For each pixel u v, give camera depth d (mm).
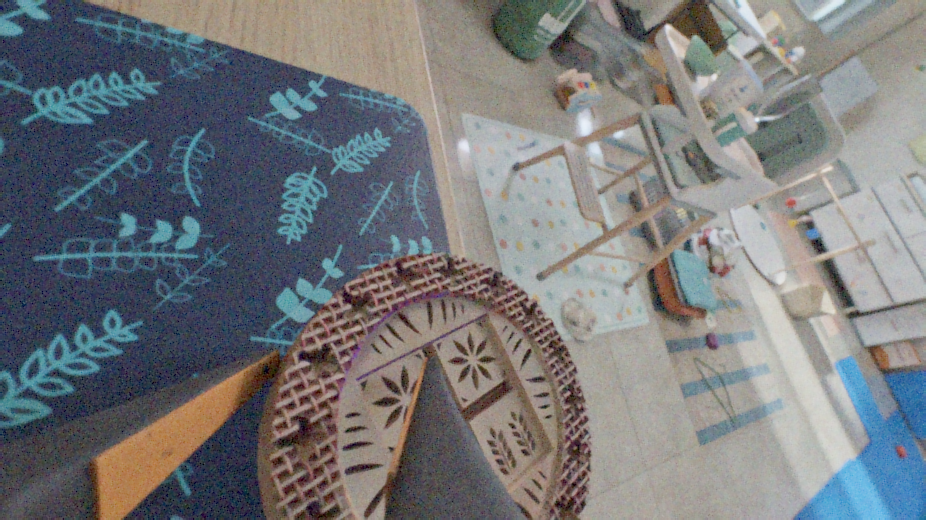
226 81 216
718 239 2255
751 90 1003
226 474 154
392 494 62
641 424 1599
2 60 163
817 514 2119
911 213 3553
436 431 79
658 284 1993
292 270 198
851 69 3843
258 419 167
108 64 185
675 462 1631
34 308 141
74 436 68
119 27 194
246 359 114
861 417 3081
